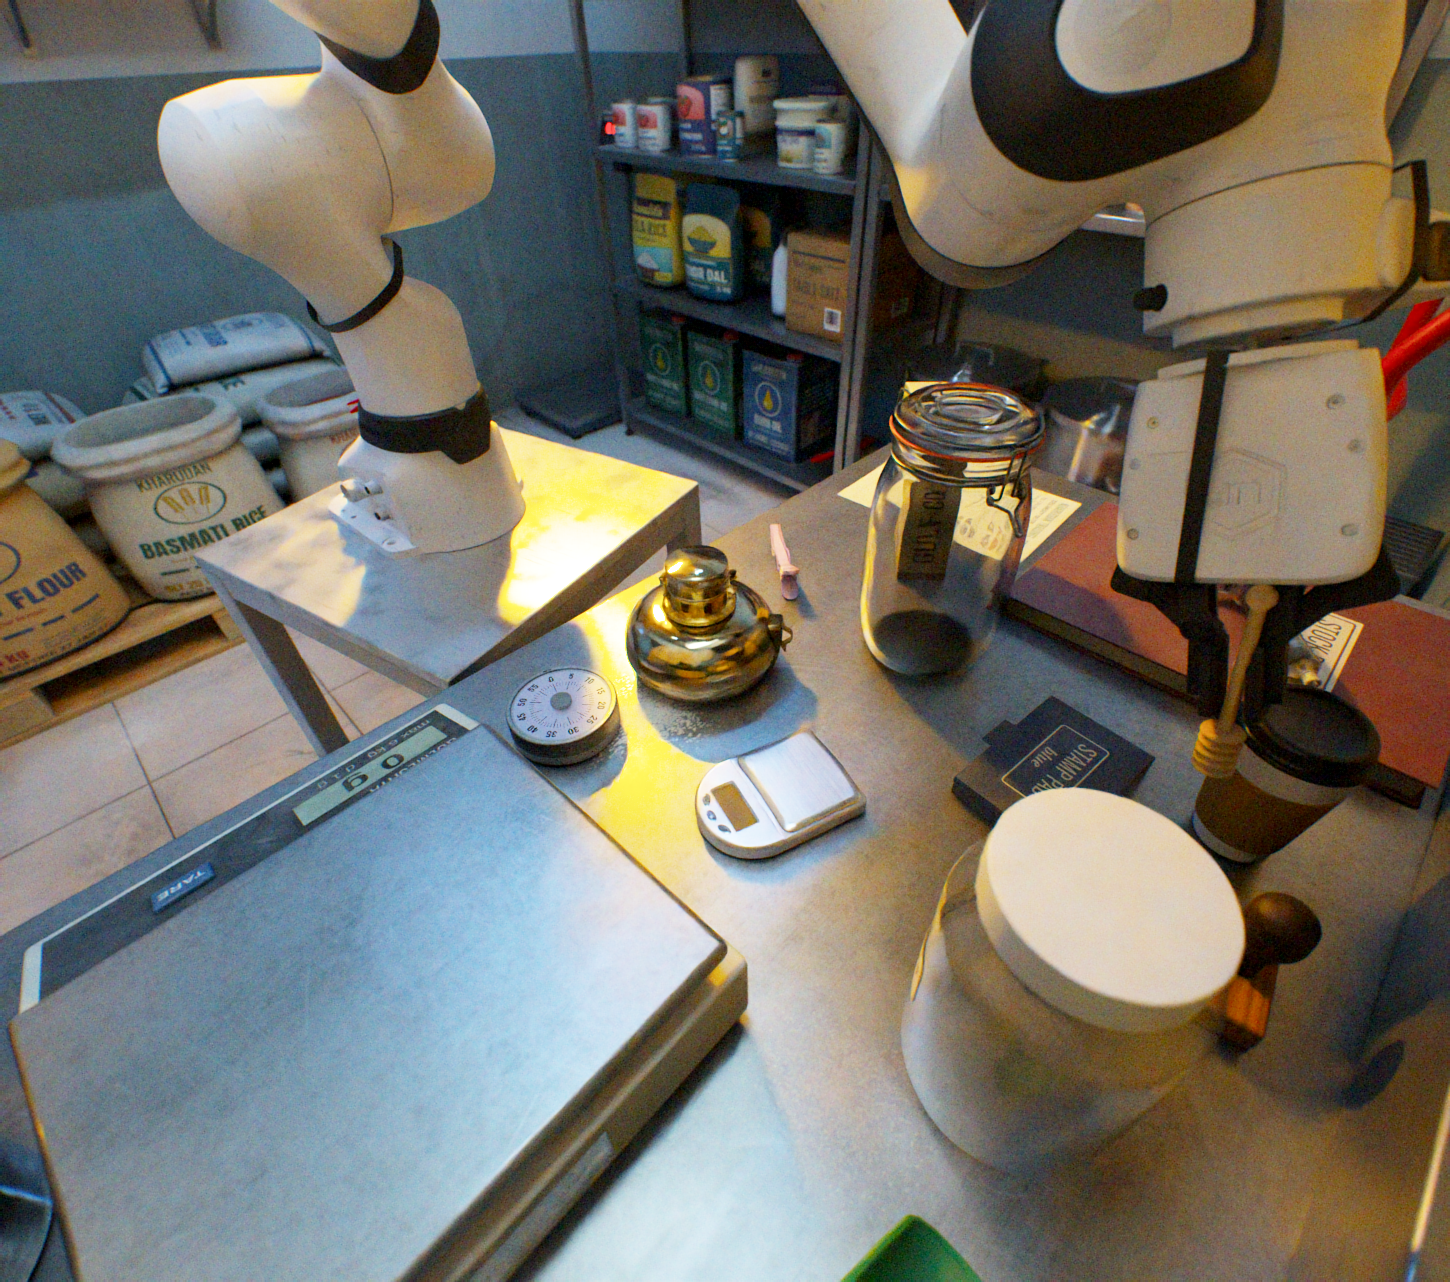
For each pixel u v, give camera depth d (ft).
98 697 5.877
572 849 1.176
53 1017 0.992
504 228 9.079
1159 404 1.117
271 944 1.065
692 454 9.089
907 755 1.667
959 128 1.002
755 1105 1.137
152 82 6.368
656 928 1.071
